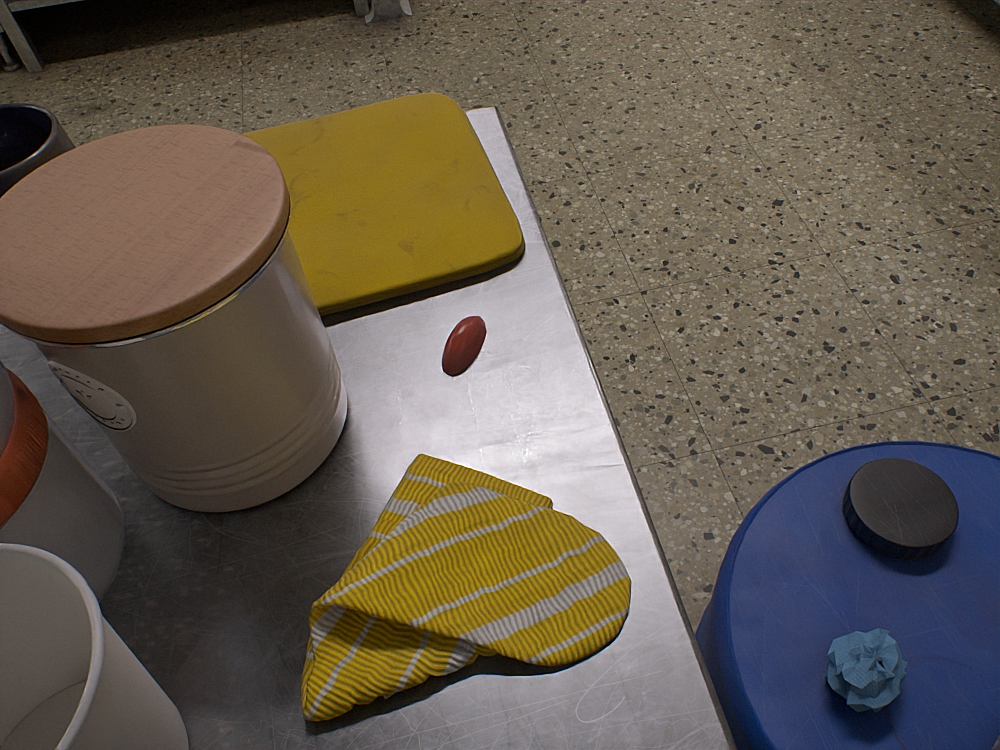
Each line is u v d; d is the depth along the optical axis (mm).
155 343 297
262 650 347
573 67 2218
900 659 598
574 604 346
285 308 336
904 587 664
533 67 2231
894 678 588
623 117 2057
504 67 2241
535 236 500
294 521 385
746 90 2095
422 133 557
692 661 331
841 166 1878
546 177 1925
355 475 399
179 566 374
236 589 365
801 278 1663
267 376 340
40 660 318
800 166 1888
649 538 367
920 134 1933
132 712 269
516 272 481
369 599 333
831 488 726
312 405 375
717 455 1411
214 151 339
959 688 612
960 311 1579
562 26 2359
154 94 2274
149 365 304
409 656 331
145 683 290
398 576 341
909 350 1527
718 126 2006
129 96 2276
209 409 331
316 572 368
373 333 458
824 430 1428
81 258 302
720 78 2137
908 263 1669
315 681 325
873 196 1806
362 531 379
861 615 652
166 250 302
